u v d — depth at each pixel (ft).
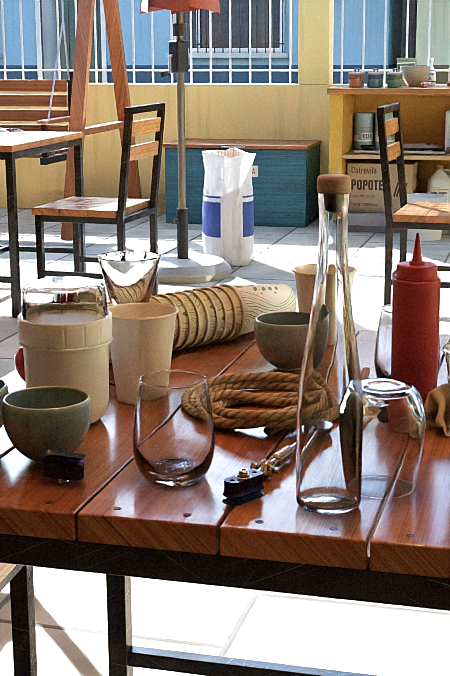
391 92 24.231
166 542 3.718
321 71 26.435
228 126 27.212
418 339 4.623
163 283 19.936
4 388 4.328
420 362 4.644
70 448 4.163
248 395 4.847
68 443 4.139
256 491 3.883
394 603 3.591
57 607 8.581
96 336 4.507
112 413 4.778
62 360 4.487
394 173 25.050
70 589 8.860
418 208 17.222
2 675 7.668
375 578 3.589
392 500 3.861
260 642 8.066
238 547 3.661
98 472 4.128
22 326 4.517
